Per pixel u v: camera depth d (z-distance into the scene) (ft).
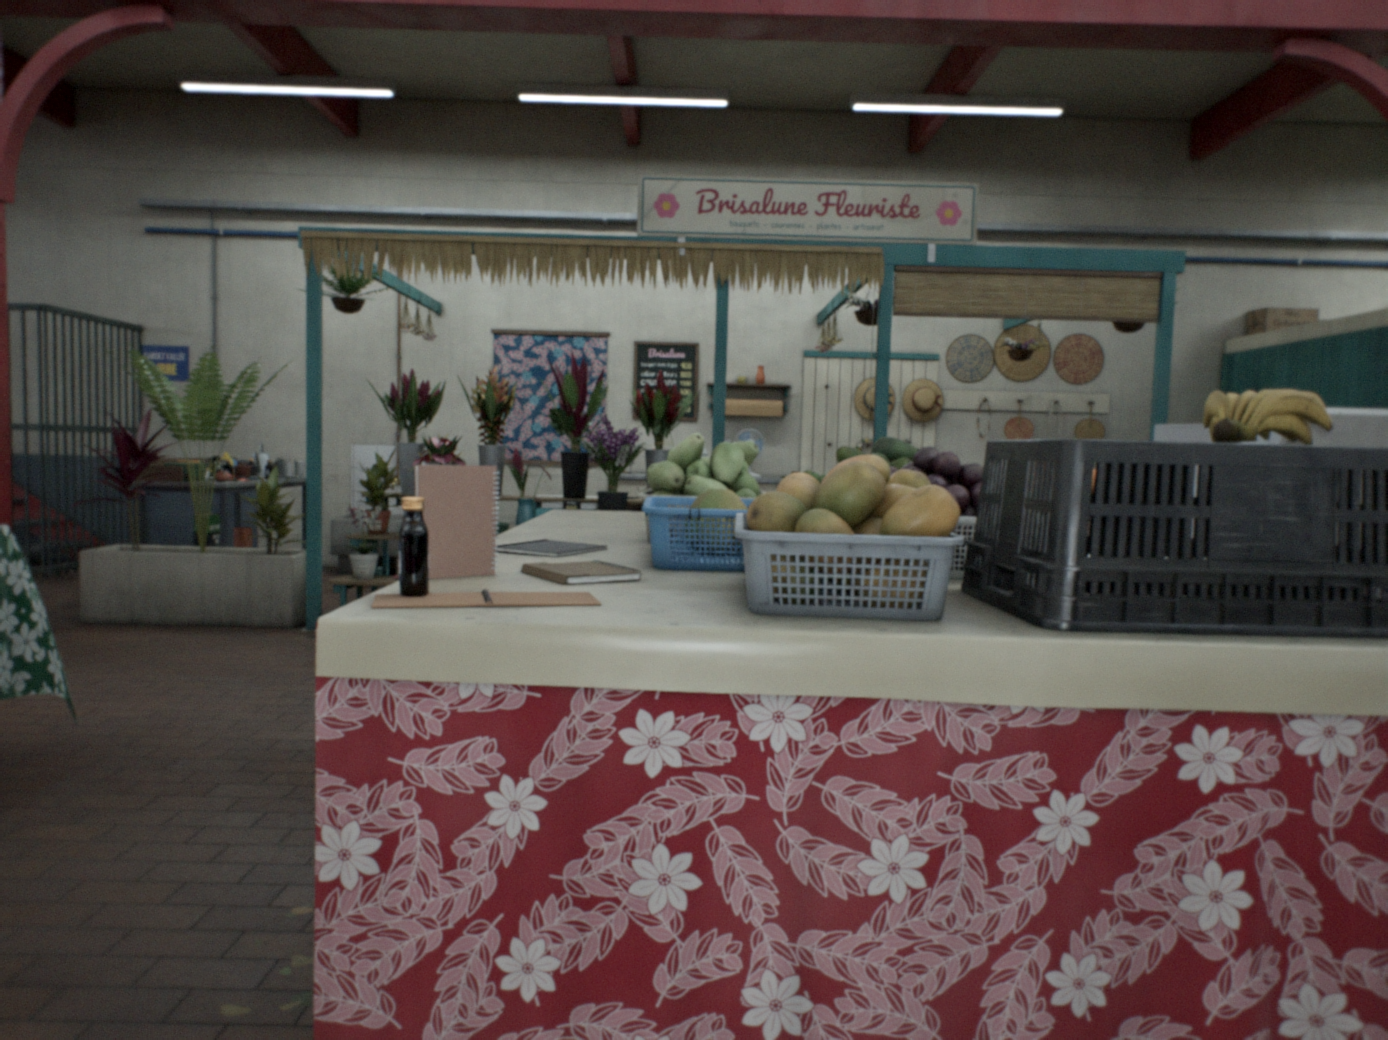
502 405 21.716
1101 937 4.332
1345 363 23.502
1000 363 28.897
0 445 18.471
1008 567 4.955
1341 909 4.332
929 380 28.877
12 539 10.858
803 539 4.515
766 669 4.227
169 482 21.661
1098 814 4.308
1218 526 4.454
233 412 20.735
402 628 4.232
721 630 4.246
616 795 4.298
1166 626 4.414
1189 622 4.452
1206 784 4.294
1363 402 22.843
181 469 21.641
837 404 28.943
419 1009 4.372
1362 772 4.290
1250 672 4.234
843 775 4.297
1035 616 4.519
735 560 6.224
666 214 18.990
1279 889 4.365
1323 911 4.344
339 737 4.278
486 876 4.329
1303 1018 4.383
